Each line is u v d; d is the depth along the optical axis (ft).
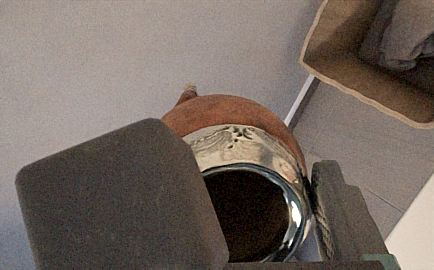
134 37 1.966
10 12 1.443
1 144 1.713
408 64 3.587
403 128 3.994
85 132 2.061
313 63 3.311
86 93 1.924
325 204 0.654
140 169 0.220
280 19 2.985
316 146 4.398
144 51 2.071
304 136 4.444
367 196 4.224
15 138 1.752
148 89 2.259
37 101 1.736
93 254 0.214
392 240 1.341
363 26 3.873
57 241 0.218
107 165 0.222
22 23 1.499
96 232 0.216
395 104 3.112
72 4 1.614
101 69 1.915
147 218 0.214
